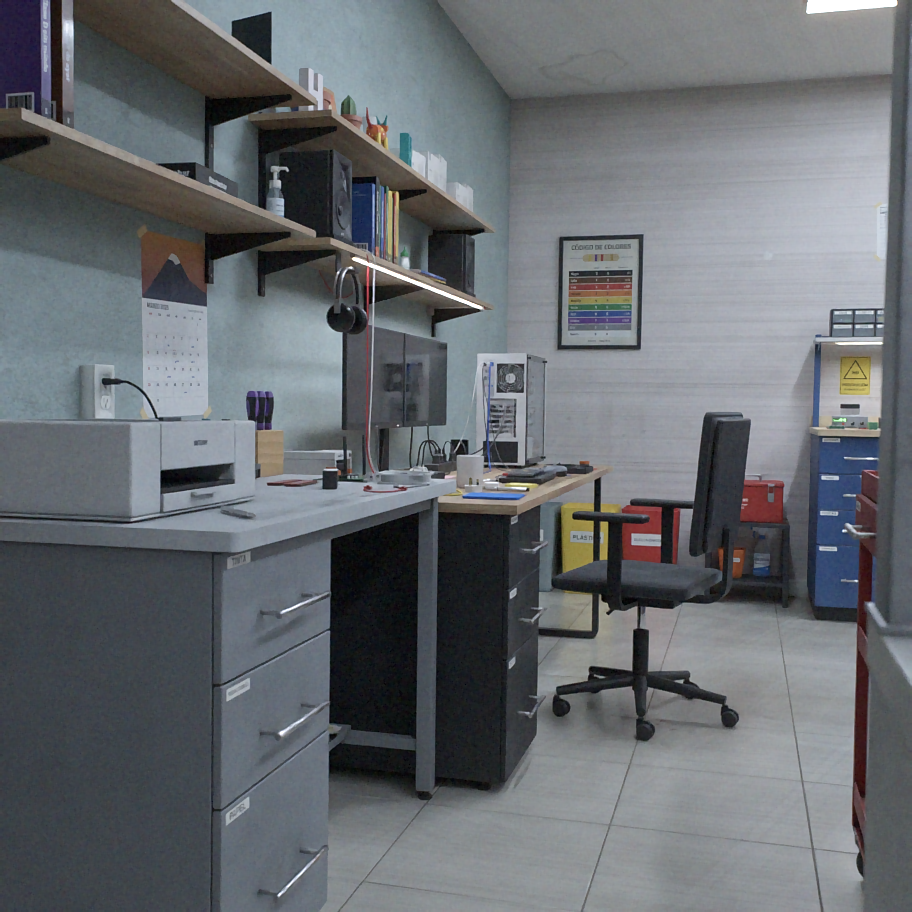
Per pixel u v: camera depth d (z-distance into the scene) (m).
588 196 5.905
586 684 3.432
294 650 1.791
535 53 5.220
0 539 1.618
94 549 1.588
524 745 2.938
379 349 3.426
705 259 5.756
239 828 1.610
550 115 5.942
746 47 5.101
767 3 4.551
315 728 1.889
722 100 5.700
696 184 5.752
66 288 2.136
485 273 5.519
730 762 3.000
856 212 5.549
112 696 1.590
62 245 2.120
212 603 1.545
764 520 5.398
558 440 6.004
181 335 2.570
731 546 3.326
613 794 2.737
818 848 2.421
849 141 5.544
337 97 3.498
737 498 3.426
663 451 5.855
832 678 3.962
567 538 5.671
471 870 2.279
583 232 5.921
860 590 2.241
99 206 2.237
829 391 5.619
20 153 1.728
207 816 1.557
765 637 4.662
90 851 1.611
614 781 2.833
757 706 3.571
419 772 2.677
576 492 5.990
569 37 4.990
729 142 5.699
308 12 3.256
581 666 4.087
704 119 5.728
